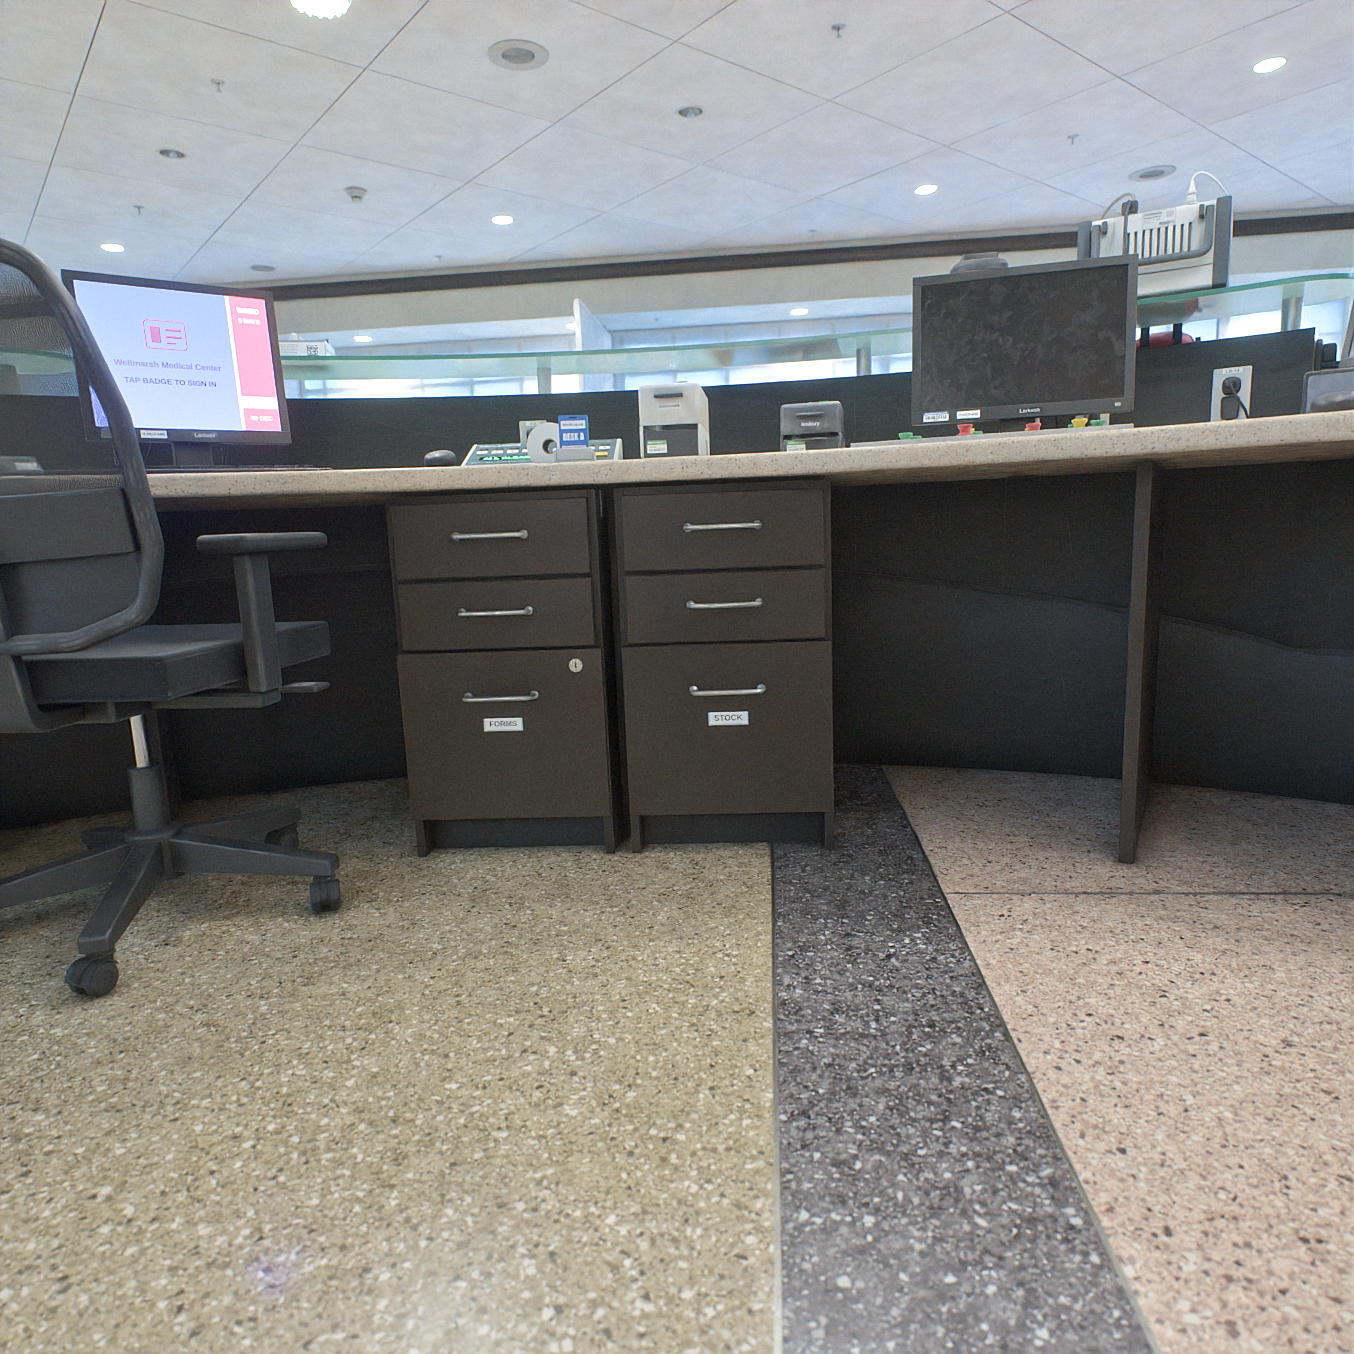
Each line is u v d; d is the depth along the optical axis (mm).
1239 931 1385
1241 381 1923
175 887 1732
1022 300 1855
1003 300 1864
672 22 4996
